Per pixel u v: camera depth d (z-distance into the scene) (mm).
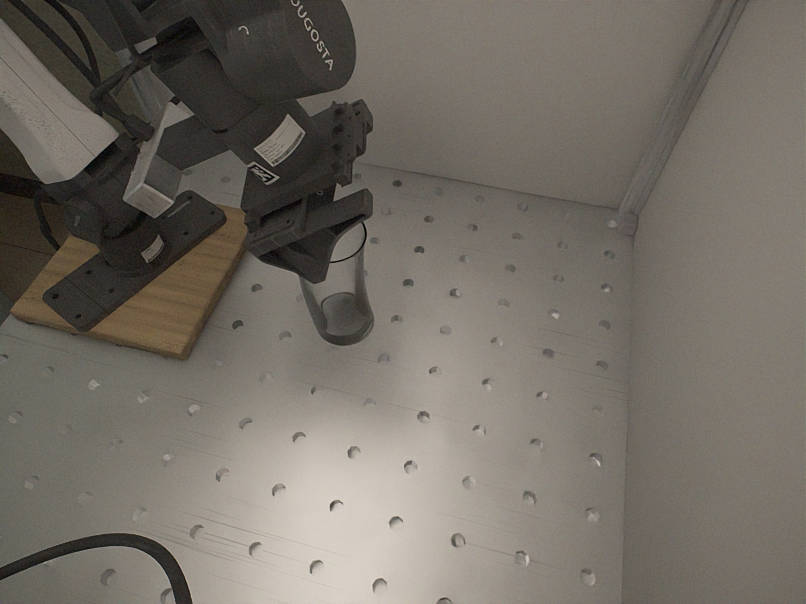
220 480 504
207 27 287
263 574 449
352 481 491
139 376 550
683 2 475
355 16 564
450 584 445
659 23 494
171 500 482
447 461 502
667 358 452
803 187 300
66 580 446
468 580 446
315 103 667
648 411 471
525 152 646
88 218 489
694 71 500
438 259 635
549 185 676
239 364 558
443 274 623
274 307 598
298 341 573
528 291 610
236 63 296
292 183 384
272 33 276
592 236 655
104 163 492
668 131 560
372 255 639
